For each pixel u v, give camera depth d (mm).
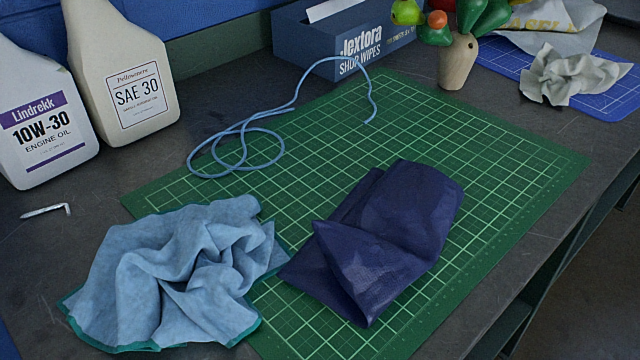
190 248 420
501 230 501
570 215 522
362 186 545
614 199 1423
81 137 568
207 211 513
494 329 1086
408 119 665
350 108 687
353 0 794
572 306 1421
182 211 513
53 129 537
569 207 532
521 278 456
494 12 674
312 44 741
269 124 655
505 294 442
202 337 393
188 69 756
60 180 567
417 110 683
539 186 555
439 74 726
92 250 483
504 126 651
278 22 773
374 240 434
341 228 425
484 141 624
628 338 1340
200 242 418
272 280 451
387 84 741
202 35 744
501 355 1294
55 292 443
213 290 392
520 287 449
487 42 861
